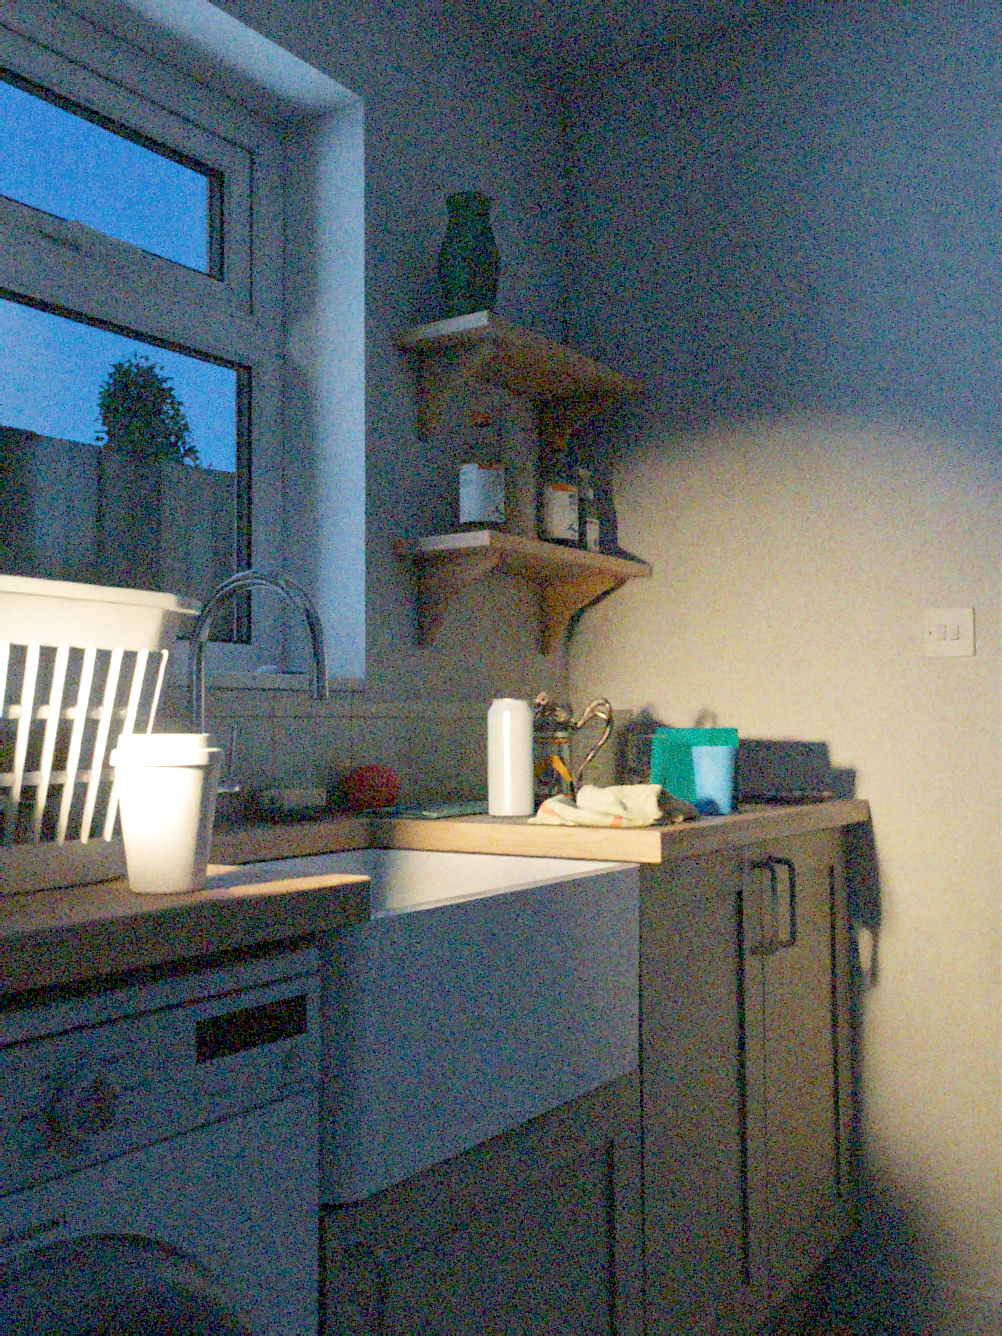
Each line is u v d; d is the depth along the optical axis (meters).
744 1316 1.864
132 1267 0.915
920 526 2.257
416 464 2.242
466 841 1.773
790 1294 2.164
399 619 2.186
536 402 2.580
